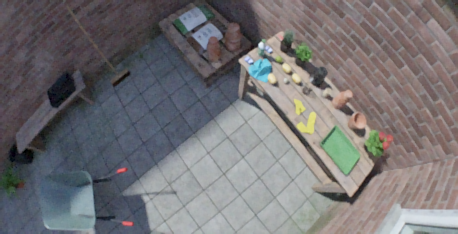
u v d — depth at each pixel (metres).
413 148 1.271
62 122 2.446
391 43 1.033
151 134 2.441
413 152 1.290
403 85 1.116
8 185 1.795
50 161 2.259
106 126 2.452
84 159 2.303
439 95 0.873
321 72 1.625
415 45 0.881
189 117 2.520
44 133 2.380
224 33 2.512
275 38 1.930
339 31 1.373
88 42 2.064
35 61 1.611
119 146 2.379
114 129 2.444
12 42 1.230
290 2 1.614
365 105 1.576
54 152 2.303
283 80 1.786
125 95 2.594
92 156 2.321
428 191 0.968
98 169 2.275
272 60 1.847
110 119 2.484
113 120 2.481
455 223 0.613
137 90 2.619
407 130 1.262
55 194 1.725
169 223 2.129
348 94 1.511
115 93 2.599
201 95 2.613
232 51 2.501
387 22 0.974
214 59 2.395
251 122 2.520
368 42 1.198
